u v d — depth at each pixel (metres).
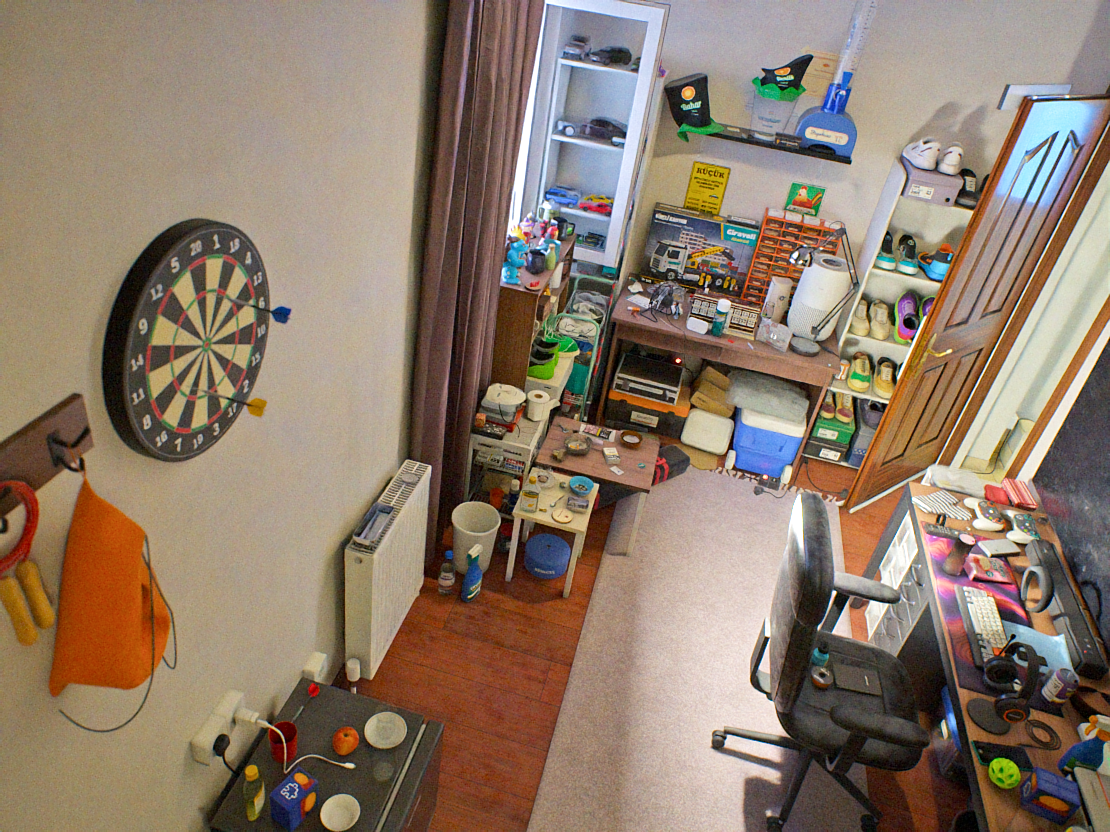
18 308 1.067
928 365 3.771
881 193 4.041
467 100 2.376
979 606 2.622
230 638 1.942
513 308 3.462
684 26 3.884
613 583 3.506
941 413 4.245
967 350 3.983
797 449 4.190
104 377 1.261
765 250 4.187
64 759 1.409
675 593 3.506
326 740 2.170
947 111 3.796
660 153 4.222
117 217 1.208
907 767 2.418
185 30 1.251
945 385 4.055
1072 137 3.437
